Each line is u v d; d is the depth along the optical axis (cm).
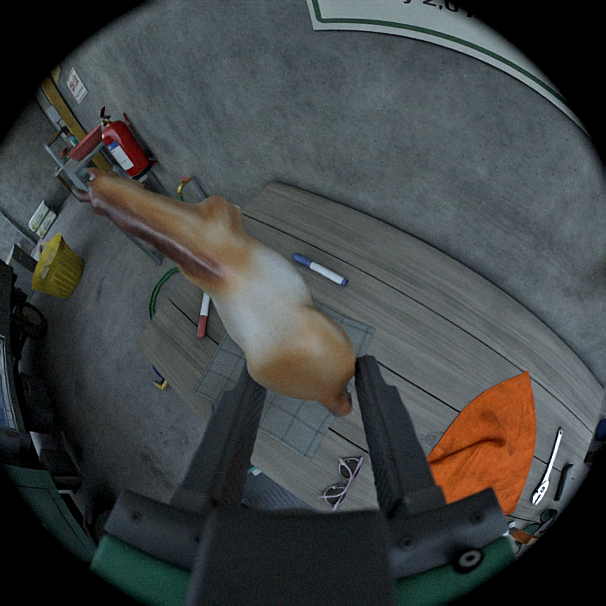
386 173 44.3
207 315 54.8
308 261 53.5
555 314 34.4
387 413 9.2
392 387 10.9
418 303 47.4
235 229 11.8
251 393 11.5
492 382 37.7
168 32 25.1
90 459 120.1
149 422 128.0
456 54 13.6
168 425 125.7
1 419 62.2
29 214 263.5
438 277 48.7
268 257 12.2
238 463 8.3
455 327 43.9
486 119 20.1
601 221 11.7
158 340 54.7
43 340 182.1
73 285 198.8
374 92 28.9
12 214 214.7
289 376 11.4
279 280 11.7
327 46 23.8
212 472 6.9
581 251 19.7
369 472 36.7
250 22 21.9
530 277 35.6
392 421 8.8
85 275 198.3
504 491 26.2
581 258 20.5
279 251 58.0
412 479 6.0
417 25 12.1
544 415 30.2
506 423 33.2
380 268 51.9
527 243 31.1
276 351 11.1
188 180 92.8
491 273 44.8
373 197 53.0
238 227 12.2
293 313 11.2
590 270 19.3
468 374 39.7
